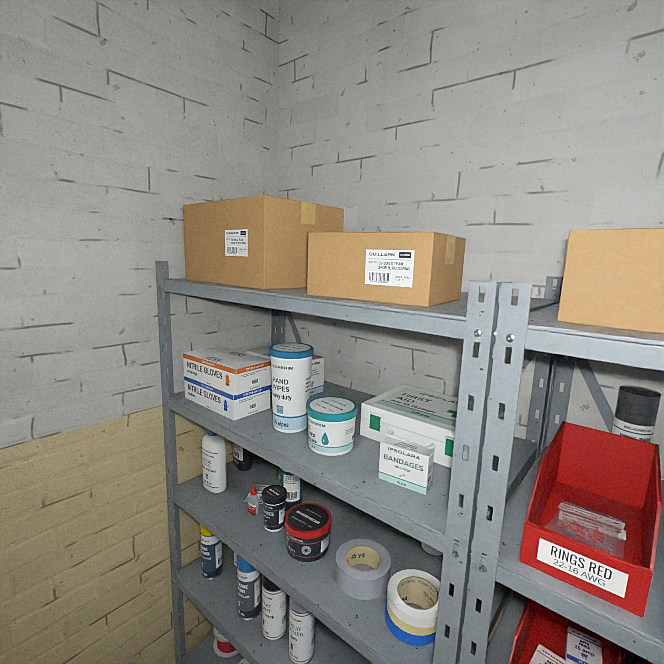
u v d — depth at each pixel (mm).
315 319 1353
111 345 1041
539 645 719
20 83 826
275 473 1309
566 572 517
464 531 577
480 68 919
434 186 1025
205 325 1251
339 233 714
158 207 1084
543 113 849
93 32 911
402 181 1082
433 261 633
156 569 1239
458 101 960
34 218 877
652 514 530
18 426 909
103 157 964
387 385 1194
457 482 575
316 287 758
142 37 992
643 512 656
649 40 726
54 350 943
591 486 723
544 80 840
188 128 1117
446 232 1019
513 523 636
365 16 1093
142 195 1047
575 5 790
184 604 1342
